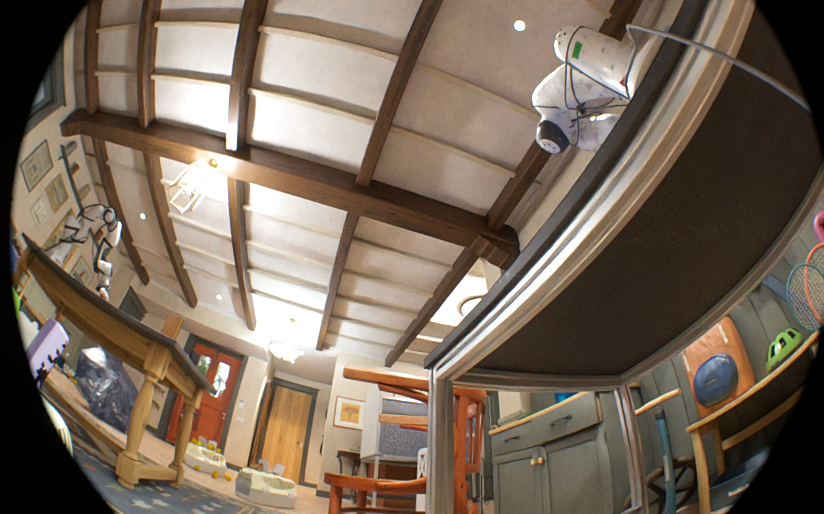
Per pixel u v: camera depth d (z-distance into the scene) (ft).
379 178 8.936
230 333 14.485
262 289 13.188
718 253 1.276
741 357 1.755
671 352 2.067
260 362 16.355
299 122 7.628
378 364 17.073
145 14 3.873
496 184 8.948
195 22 4.895
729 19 0.345
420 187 9.128
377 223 10.158
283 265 11.860
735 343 1.912
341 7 5.461
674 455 2.398
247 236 10.759
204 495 3.125
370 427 10.481
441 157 8.398
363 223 10.173
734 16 0.324
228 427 12.426
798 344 0.926
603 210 0.975
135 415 2.052
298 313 14.439
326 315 13.317
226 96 6.846
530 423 4.464
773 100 0.530
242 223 9.936
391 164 8.597
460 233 9.135
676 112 0.660
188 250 11.540
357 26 5.842
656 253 1.287
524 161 8.123
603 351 2.096
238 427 12.793
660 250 1.270
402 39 6.108
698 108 0.623
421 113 7.495
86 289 2.436
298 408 18.920
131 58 5.104
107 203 9.418
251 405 14.153
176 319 4.047
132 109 6.453
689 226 1.143
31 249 1.890
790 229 0.985
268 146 8.113
